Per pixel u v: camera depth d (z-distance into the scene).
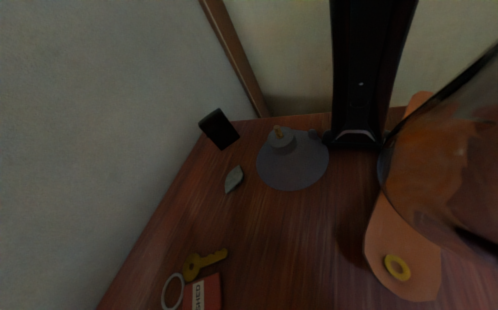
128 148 0.197
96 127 0.171
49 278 0.146
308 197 0.142
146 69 0.213
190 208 0.196
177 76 0.253
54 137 0.146
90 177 0.168
